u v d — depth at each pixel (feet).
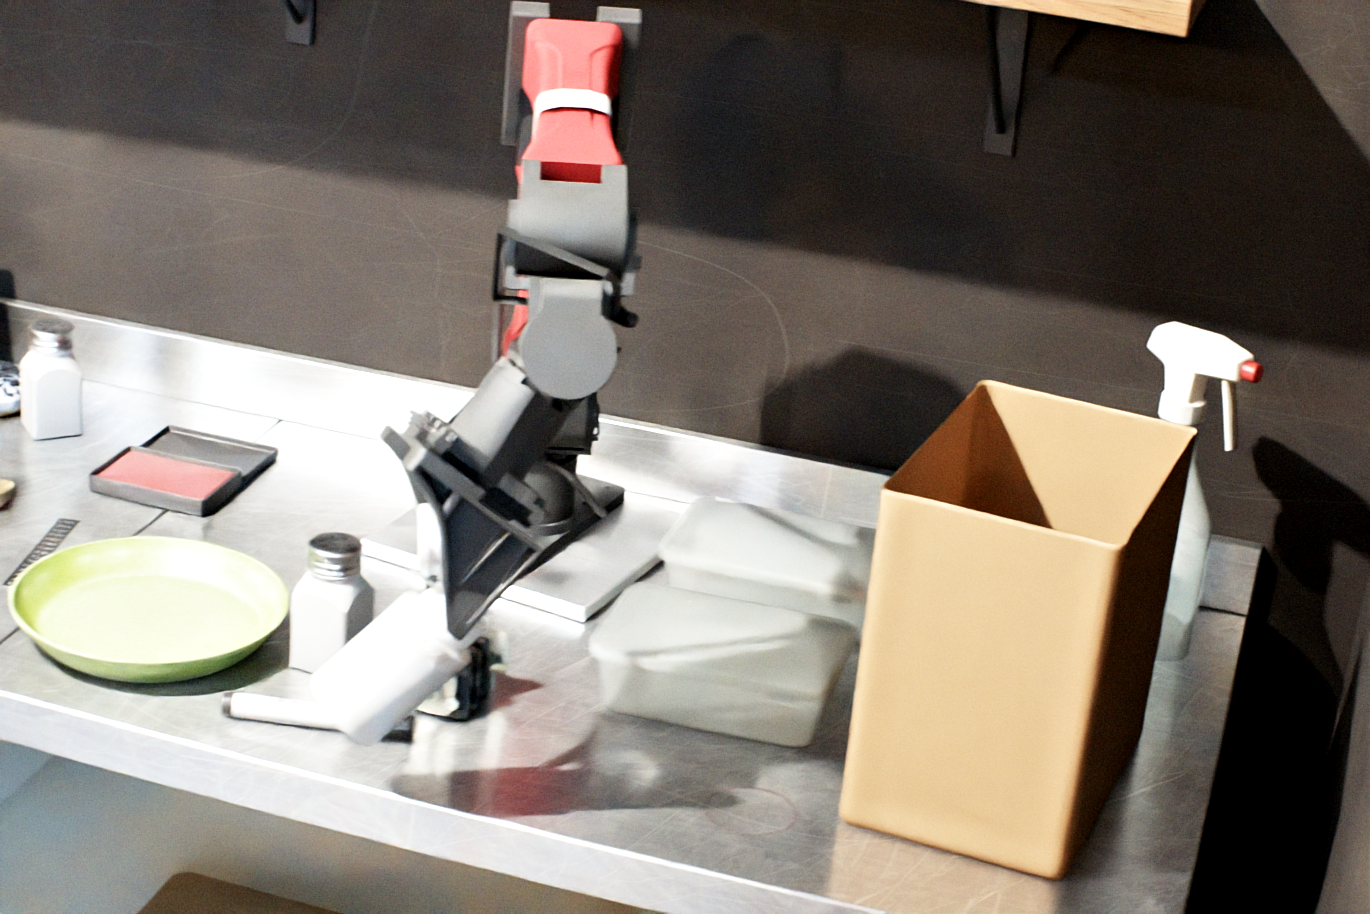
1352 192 6.019
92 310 7.246
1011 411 5.645
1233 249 6.165
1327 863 5.361
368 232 6.880
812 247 6.506
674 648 6.007
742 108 6.428
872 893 5.053
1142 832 5.362
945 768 5.163
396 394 6.973
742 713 5.731
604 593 6.164
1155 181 6.166
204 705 5.533
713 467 6.757
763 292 6.592
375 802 5.273
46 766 7.642
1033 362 6.434
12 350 7.322
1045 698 5.016
